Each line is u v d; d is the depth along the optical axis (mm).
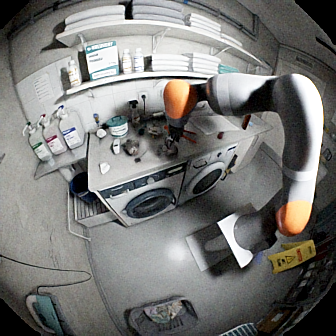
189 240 1126
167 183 905
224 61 936
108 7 214
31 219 417
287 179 237
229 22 530
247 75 213
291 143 169
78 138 750
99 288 666
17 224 281
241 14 433
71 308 225
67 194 1060
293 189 215
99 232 1158
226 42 530
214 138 858
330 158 634
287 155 209
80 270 626
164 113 1068
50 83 501
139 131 882
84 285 529
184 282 808
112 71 573
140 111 1046
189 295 696
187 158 733
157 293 726
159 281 823
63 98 639
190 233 1195
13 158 377
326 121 610
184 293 717
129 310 555
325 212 657
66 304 224
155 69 636
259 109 245
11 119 346
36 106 535
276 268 628
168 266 941
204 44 745
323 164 711
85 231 1115
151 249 1073
